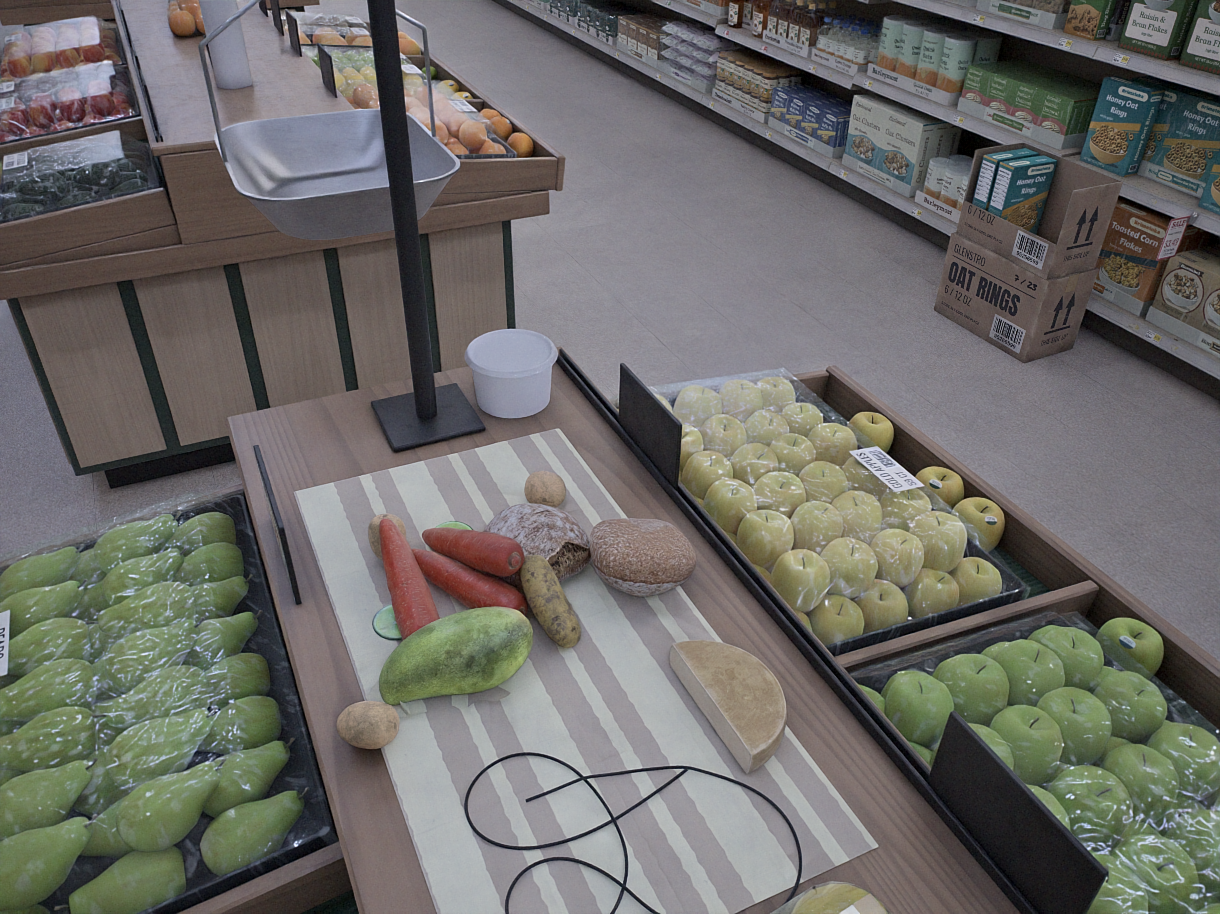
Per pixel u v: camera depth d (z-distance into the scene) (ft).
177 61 8.934
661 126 17.955
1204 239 10.703
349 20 11.957
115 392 8.056
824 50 15.114
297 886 2.823
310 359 8.668
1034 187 10.788
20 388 10.085
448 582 3.202
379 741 2.674
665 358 10.886
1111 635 3.829
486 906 2.382
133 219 7.191
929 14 13.973
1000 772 2.362
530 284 12.366
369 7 3.185
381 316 8.749
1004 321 11.050
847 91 16.777
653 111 18.731
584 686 2.958
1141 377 10.765
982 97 12.442
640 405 3.823
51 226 6.976
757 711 2.776
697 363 10.809
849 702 2.895
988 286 11.128
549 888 2.422
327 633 3.119
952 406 10.185
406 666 2.831
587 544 3.349
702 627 3.173
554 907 2.383
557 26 22.975
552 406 4.254
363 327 8.729
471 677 2.845
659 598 3.279
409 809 2.598
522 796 2.634
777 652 3.093
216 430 8.635
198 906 2.746
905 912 2.395
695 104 18.636
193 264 7.513
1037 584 4.364
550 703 2.902
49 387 7.826
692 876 2.457
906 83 13.570
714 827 2.572
